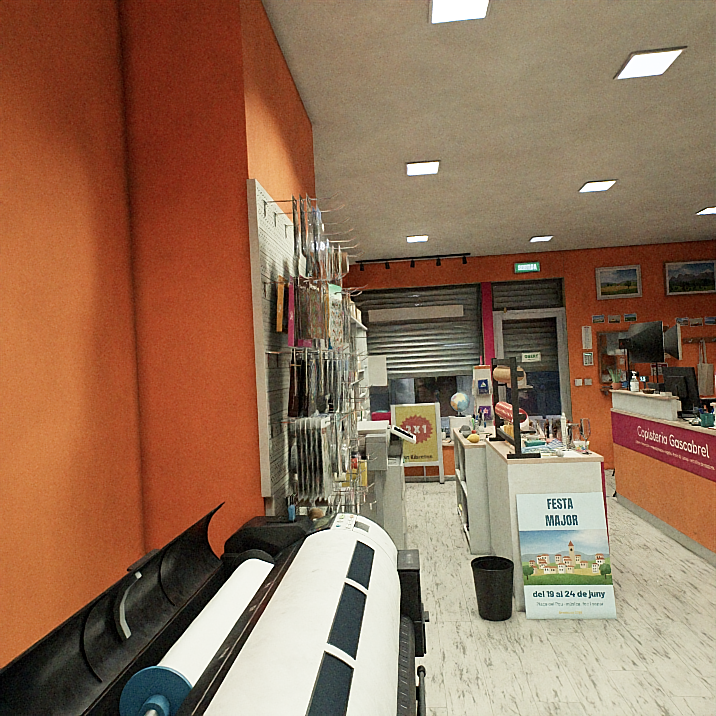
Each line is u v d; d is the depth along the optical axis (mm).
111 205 1762
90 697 971
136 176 1877
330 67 2668
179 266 1860
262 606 1182
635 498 5351
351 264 7821
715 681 2646
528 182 4571
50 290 1438
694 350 7428
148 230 1871
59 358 1459
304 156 2964
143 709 983
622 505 5705
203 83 1861
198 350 1851
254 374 1833
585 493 3416
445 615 3433
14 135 1339
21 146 1361
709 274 7416
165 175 1869
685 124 3581
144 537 1859
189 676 1038
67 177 1539
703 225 6541
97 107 1715
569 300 7576
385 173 4173
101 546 1608
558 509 3416
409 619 1576
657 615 3315
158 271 1866
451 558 4410
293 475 2139
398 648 1271
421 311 7903
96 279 1653
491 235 6449
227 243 1847
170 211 1866
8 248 1296
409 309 7918
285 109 2521
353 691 884
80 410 1539
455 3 2227
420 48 2549
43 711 890
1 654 1216
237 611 1307
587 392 7540
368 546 1528
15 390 1293
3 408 1253
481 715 2465
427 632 3230
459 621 3346
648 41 2603
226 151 1852
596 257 7553
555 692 2607
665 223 6326
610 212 5693
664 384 5088
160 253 1867
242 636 1060
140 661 1131
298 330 1795
